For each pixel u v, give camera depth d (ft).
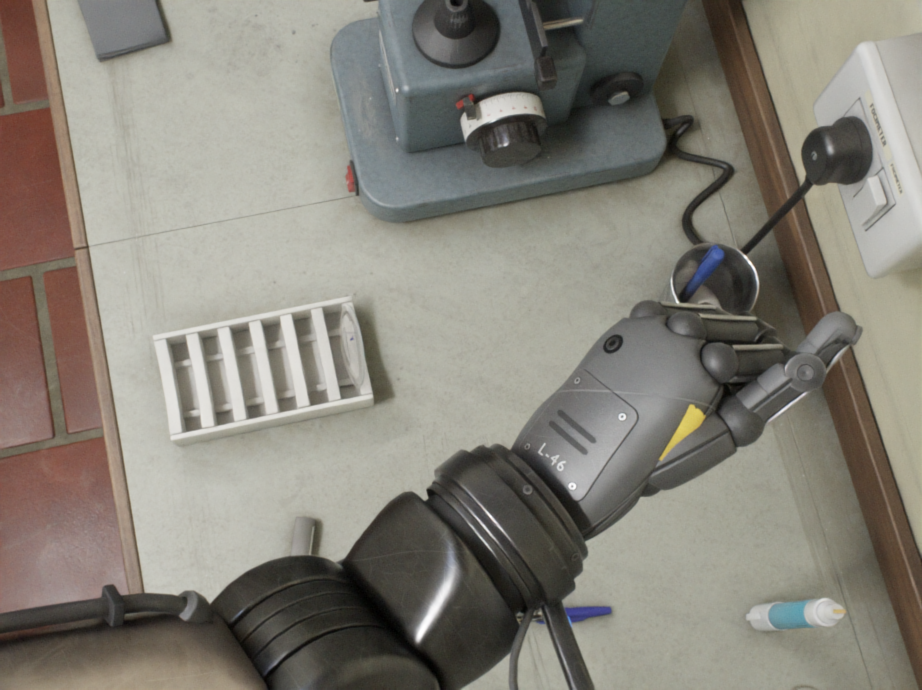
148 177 3.173
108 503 5.541
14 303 5.765
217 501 2.963
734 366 1.355
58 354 5.710
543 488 1.349
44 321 5.755
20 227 5.863
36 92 6.049
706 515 3.008
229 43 3.284
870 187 2.336
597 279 3.156
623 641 2.920
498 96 2.816
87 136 3.195
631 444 1.359
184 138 3.206
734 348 1.370
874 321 2.830
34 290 5.792
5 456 5.582
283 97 3.250
